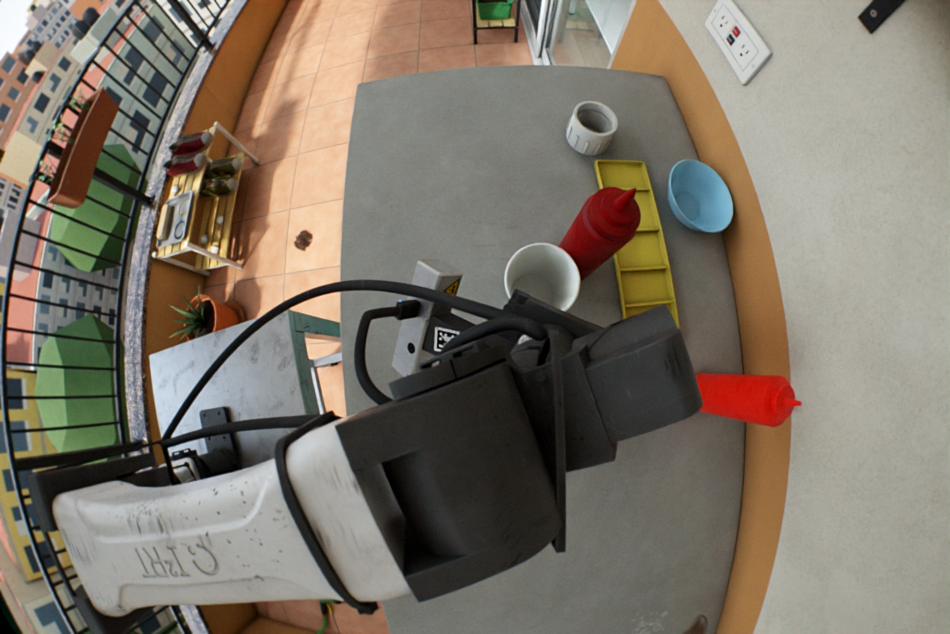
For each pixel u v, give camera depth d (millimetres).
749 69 282
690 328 421
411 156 462
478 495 92
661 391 119
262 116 1520
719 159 414
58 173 442
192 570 61
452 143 465
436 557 89
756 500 344
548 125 470
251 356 429
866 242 183
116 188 775
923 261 114
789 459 294
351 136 471
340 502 83
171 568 58
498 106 476
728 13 270
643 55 543
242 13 1269
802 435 277
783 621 199
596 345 154
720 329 421
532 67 491
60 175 454
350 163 462
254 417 414
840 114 175
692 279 432
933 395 98
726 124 374
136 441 825
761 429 360
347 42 1601
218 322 1124
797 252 291
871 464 160
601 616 353
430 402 96
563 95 481
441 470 91
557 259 363
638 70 583
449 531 89
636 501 385
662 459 394
